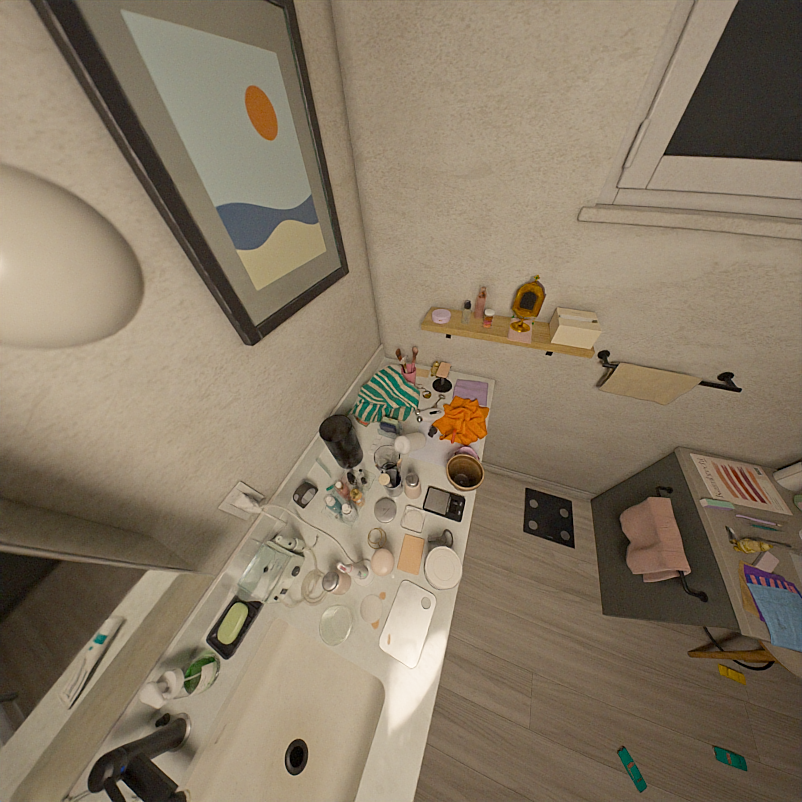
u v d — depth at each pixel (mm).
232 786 459
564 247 635
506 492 1587
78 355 273
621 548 1135
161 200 294
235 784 461
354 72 523
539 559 1313
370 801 364
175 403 392
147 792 308
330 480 792
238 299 431
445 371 980
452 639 1109
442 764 844
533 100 465
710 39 346
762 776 728
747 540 680
